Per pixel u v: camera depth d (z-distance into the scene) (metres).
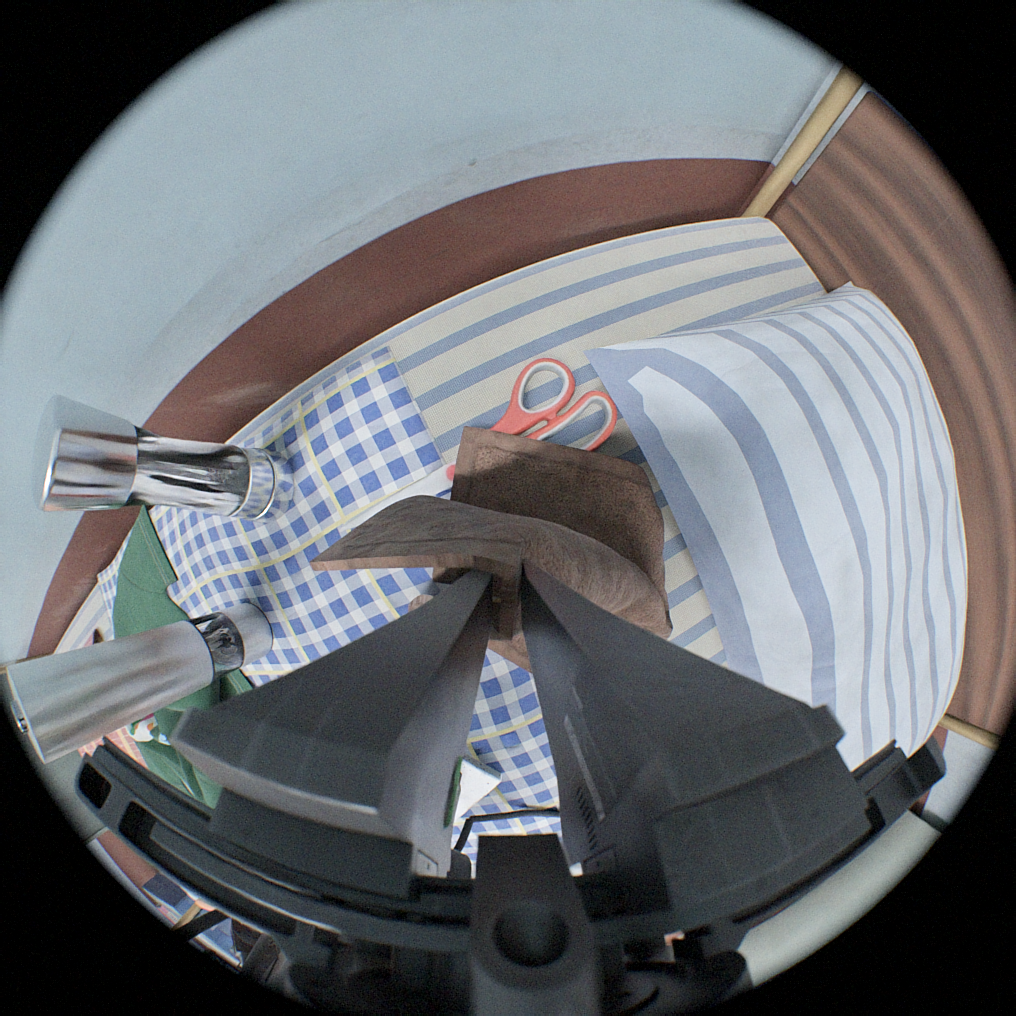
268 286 0.199
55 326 0.068
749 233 0.243
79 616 0.244
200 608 0.235
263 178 0.113
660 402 0.170
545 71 0.108
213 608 0.235
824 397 0.136
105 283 0.085
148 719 0.197
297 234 0.171
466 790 0.208
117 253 0.078
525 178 0.213
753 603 0.155
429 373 0.240
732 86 0.110
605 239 0.340
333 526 0.235
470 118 0.138
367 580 0.232
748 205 0.303
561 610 0.061
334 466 0.238
